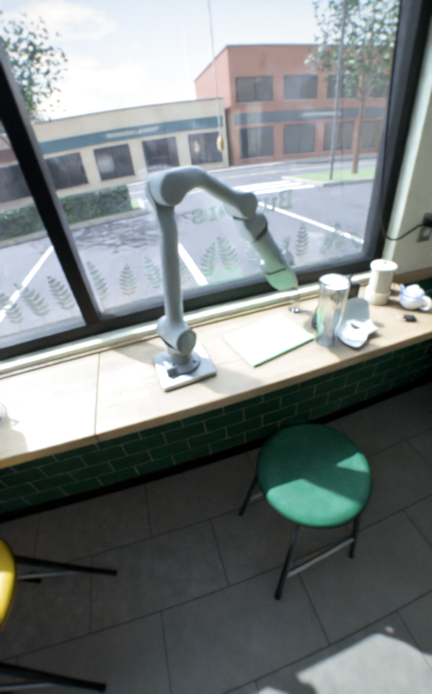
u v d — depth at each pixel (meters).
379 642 0.854
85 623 0.989
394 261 1.069
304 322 0.918
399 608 0.919
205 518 1.291
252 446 1.543
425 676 0.768
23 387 0.812
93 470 1.280
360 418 1.635
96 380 0.803
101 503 1.395
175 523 1.285
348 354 0.768
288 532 1.195
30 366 0.880
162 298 0.998
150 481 1.467
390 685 0.766
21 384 0.825
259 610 0.979
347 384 1.466
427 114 0.757
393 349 0.799
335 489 0.718
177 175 0.513
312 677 0.810
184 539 1.222
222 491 1.392
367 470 0.747
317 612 0.950
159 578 1.102
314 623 0.925
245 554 1.145
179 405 0.693
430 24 0.655
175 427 1.257
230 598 1.021
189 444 1.364
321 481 0.743
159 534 1.250
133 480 1.418
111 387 0.771
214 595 1.035
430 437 1.461
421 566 1.010
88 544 1.234
